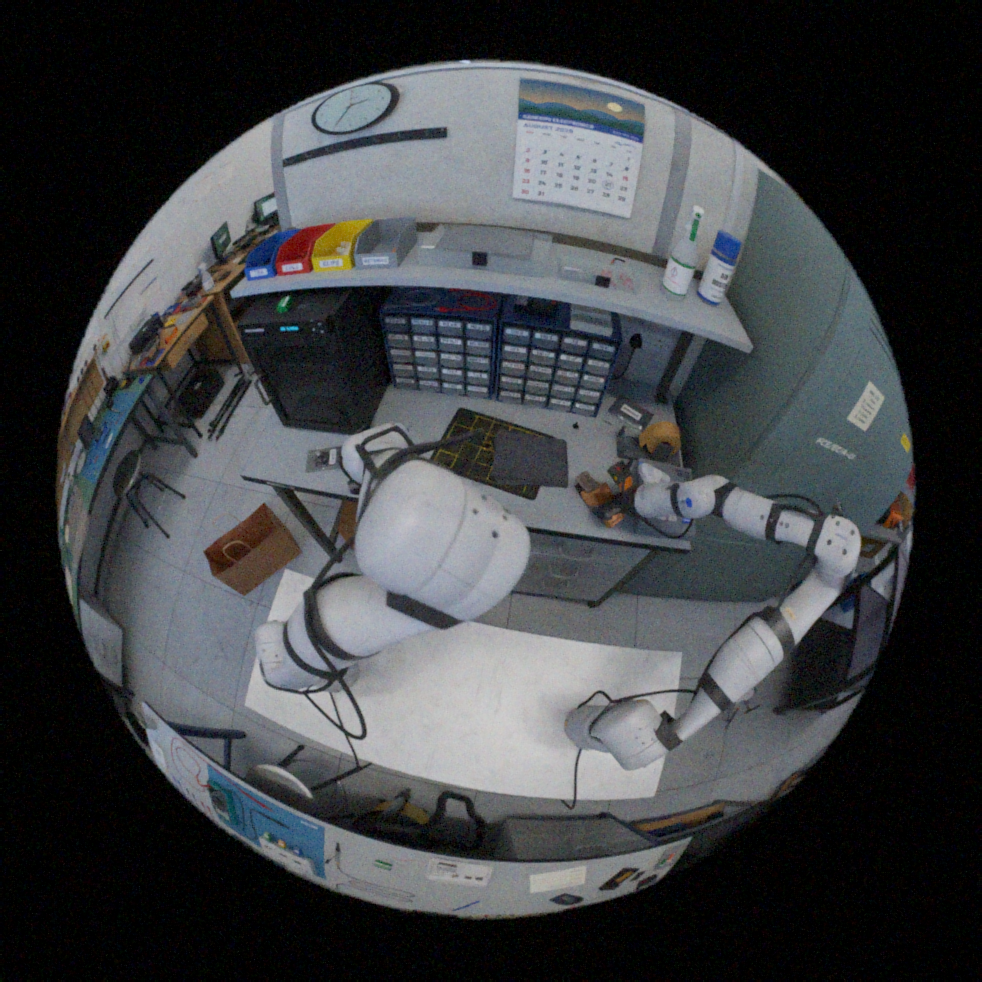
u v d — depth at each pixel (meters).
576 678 0.761
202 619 1.541
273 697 0.698
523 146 0.623
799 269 0.453
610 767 0.648
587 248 0.820
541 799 1.226
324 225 0.764
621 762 0.427
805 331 0.494
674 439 0.967
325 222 0.867
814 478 0.726
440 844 0.945
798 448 0.663
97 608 1.084
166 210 1.031
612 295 0.699
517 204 0.792
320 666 0.364
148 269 1.361
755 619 0.427
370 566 0.228
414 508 0.221
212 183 1.448
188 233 1.625
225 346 2.335
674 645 1.584
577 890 0.469
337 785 1.209
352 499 0.993
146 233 0.963
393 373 1.127
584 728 0.566
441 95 0.480
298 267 0.729
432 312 0.913
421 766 0.651
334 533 1.666
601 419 1.138
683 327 0.686
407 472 0.244
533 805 1.210
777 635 0.379
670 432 0.960
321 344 0.777
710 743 1.301
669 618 1.654
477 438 1.082
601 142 0.564
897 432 0.434
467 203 0.807
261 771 0.831
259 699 0.690
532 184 0.721
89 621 0.846
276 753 1.247
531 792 0.623
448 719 0.711
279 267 0.726
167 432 2.168
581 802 1.208
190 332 1.749
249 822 0.517
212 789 0.517
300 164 0.659
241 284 0.754
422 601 0.251
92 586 1.310
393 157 0.680
